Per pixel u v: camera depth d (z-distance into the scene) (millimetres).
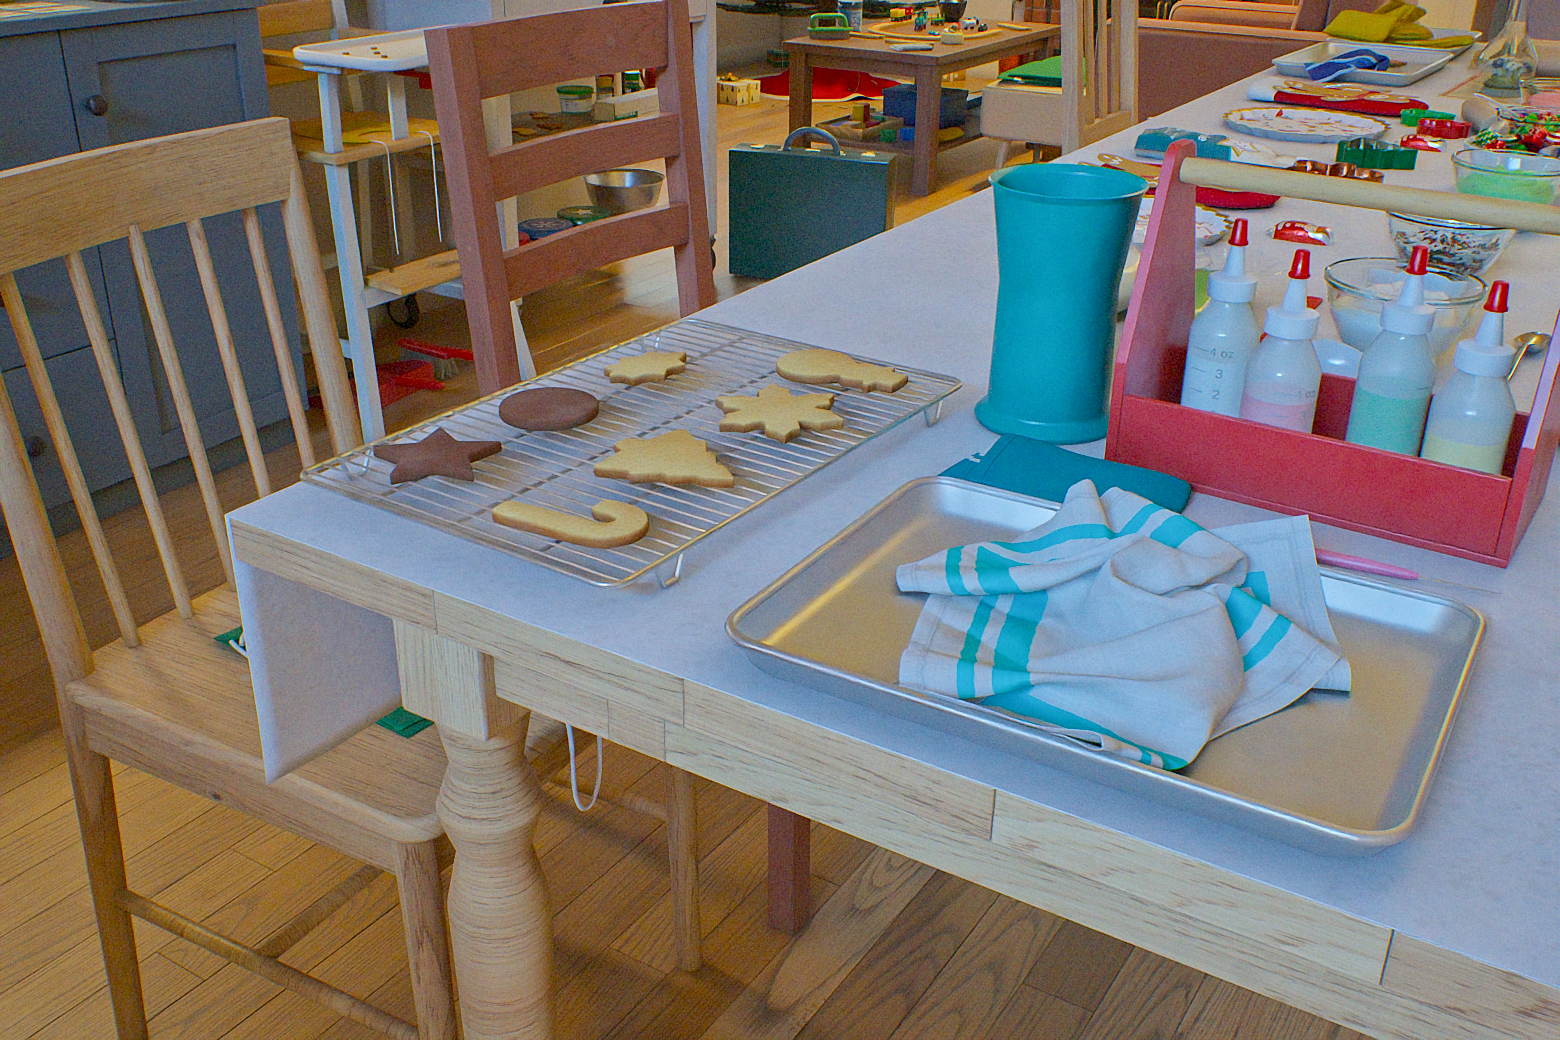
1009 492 885
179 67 2543
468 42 1541
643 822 1874
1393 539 887
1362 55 2537
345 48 2836
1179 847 619
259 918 1701
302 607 976
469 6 3182
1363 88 2386
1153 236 934
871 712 711
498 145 3261
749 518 906
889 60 4917
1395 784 658
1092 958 1658
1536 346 1194
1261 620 747
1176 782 621
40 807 1886
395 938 1674
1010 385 1024
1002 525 888
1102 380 1021
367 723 1054
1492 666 756
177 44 2521
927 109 4928
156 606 2368
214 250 2694
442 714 961
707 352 1126
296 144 2916
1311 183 895
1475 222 853
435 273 2986
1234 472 930
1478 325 1278
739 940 1679
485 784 992
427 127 3089
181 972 1620
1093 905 746
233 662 1335
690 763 869
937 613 794
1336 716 710
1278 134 2022
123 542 2575
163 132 2547
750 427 979
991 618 791
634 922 1706
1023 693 711
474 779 992
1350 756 679
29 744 2013
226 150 1396
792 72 5152
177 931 1383
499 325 1641
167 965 1630
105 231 1308
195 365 2719
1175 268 978
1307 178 898
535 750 1234
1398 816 622
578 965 1639
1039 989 1613
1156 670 699
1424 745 674
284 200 1471
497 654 810
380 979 1615
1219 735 693
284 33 3065
